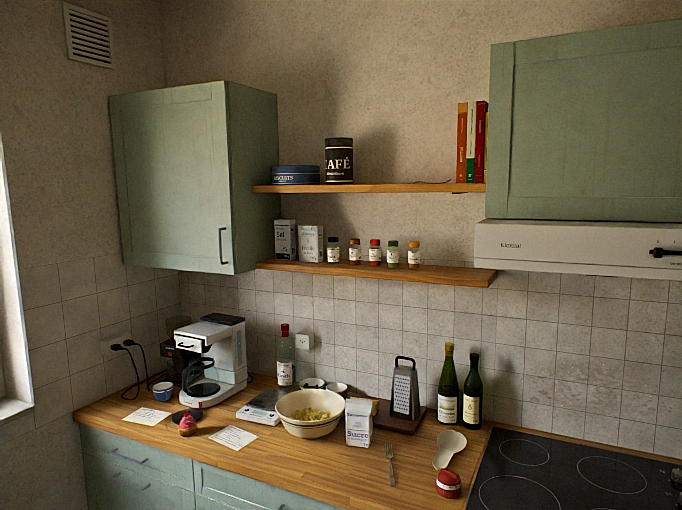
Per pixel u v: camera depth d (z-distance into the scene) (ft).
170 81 7.183
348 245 6.255
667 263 3.436
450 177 5.535
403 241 5.907
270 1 6.236
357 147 5.995
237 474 5.038
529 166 4.159
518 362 5.475
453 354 5.808
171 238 6.189
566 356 5.235
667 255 3.429
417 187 5.055
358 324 6.333
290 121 6.367
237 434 5.491
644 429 4.998
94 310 6.370
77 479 6.287
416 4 5.418
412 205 5.788
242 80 6.609
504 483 4.513
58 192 5.836
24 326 5.566
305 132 6.291
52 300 5.846
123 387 6.860
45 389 5.830
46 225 5.727
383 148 5.845
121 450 5.882
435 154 5.573
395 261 5.532
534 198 4.167
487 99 5.231
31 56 5.461
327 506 4.567
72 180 5.989
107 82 6.351
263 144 6.177
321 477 4.675
